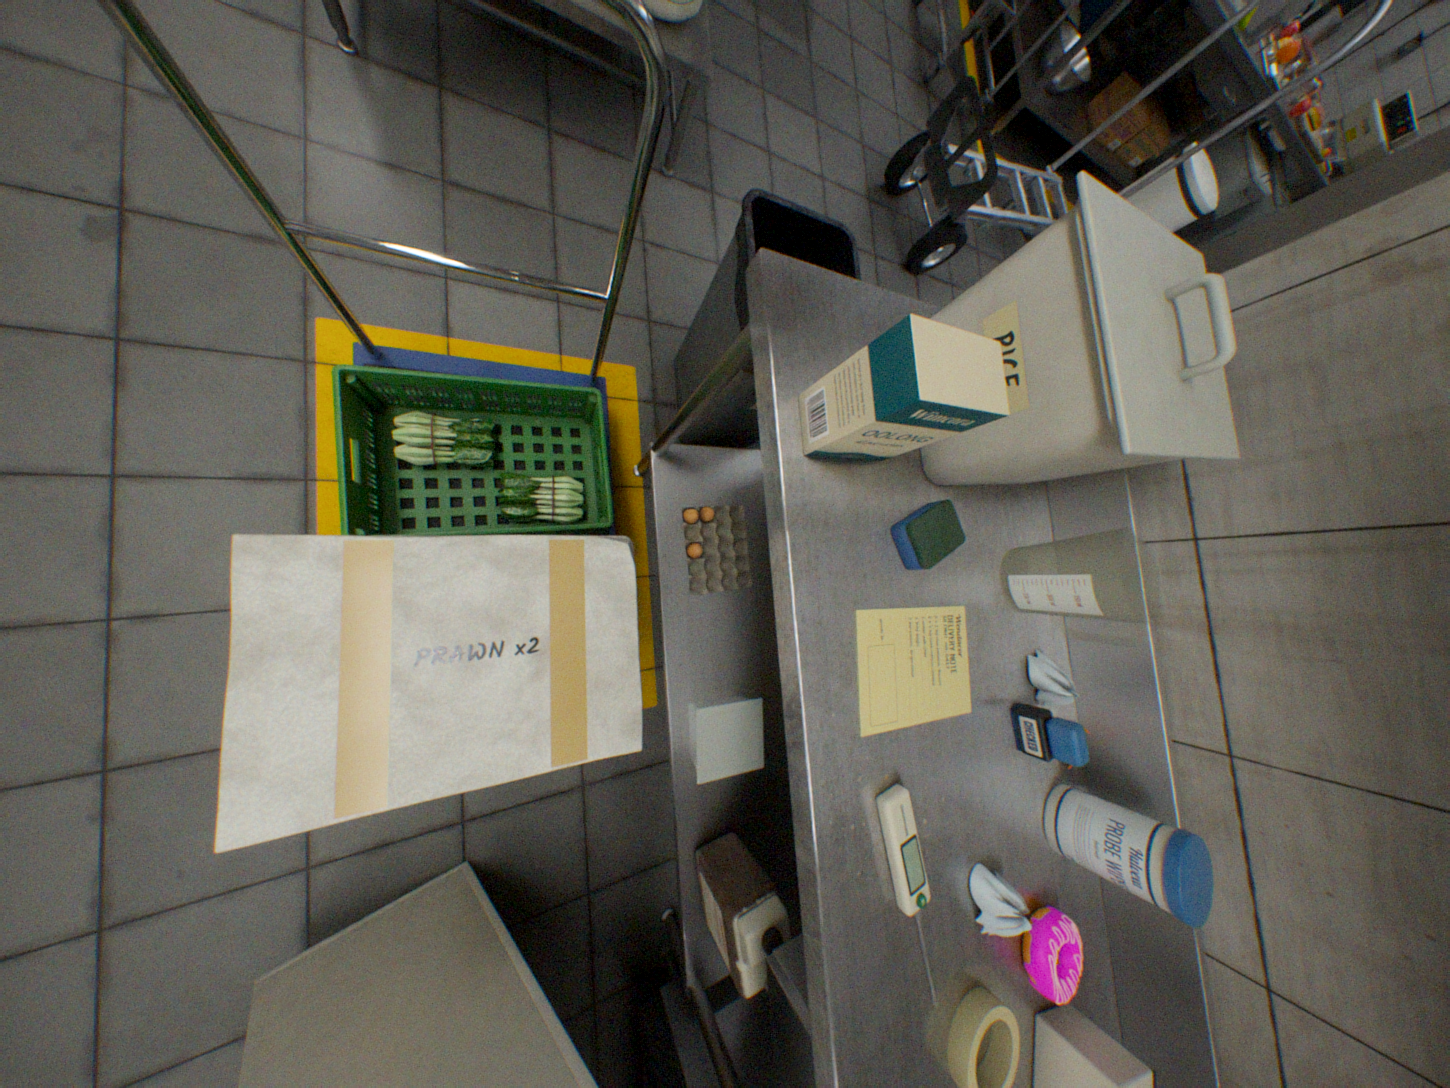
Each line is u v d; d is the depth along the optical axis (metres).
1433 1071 0.394
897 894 0.426
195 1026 0.748
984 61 2.455
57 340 0.755
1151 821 0.495
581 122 1.260
